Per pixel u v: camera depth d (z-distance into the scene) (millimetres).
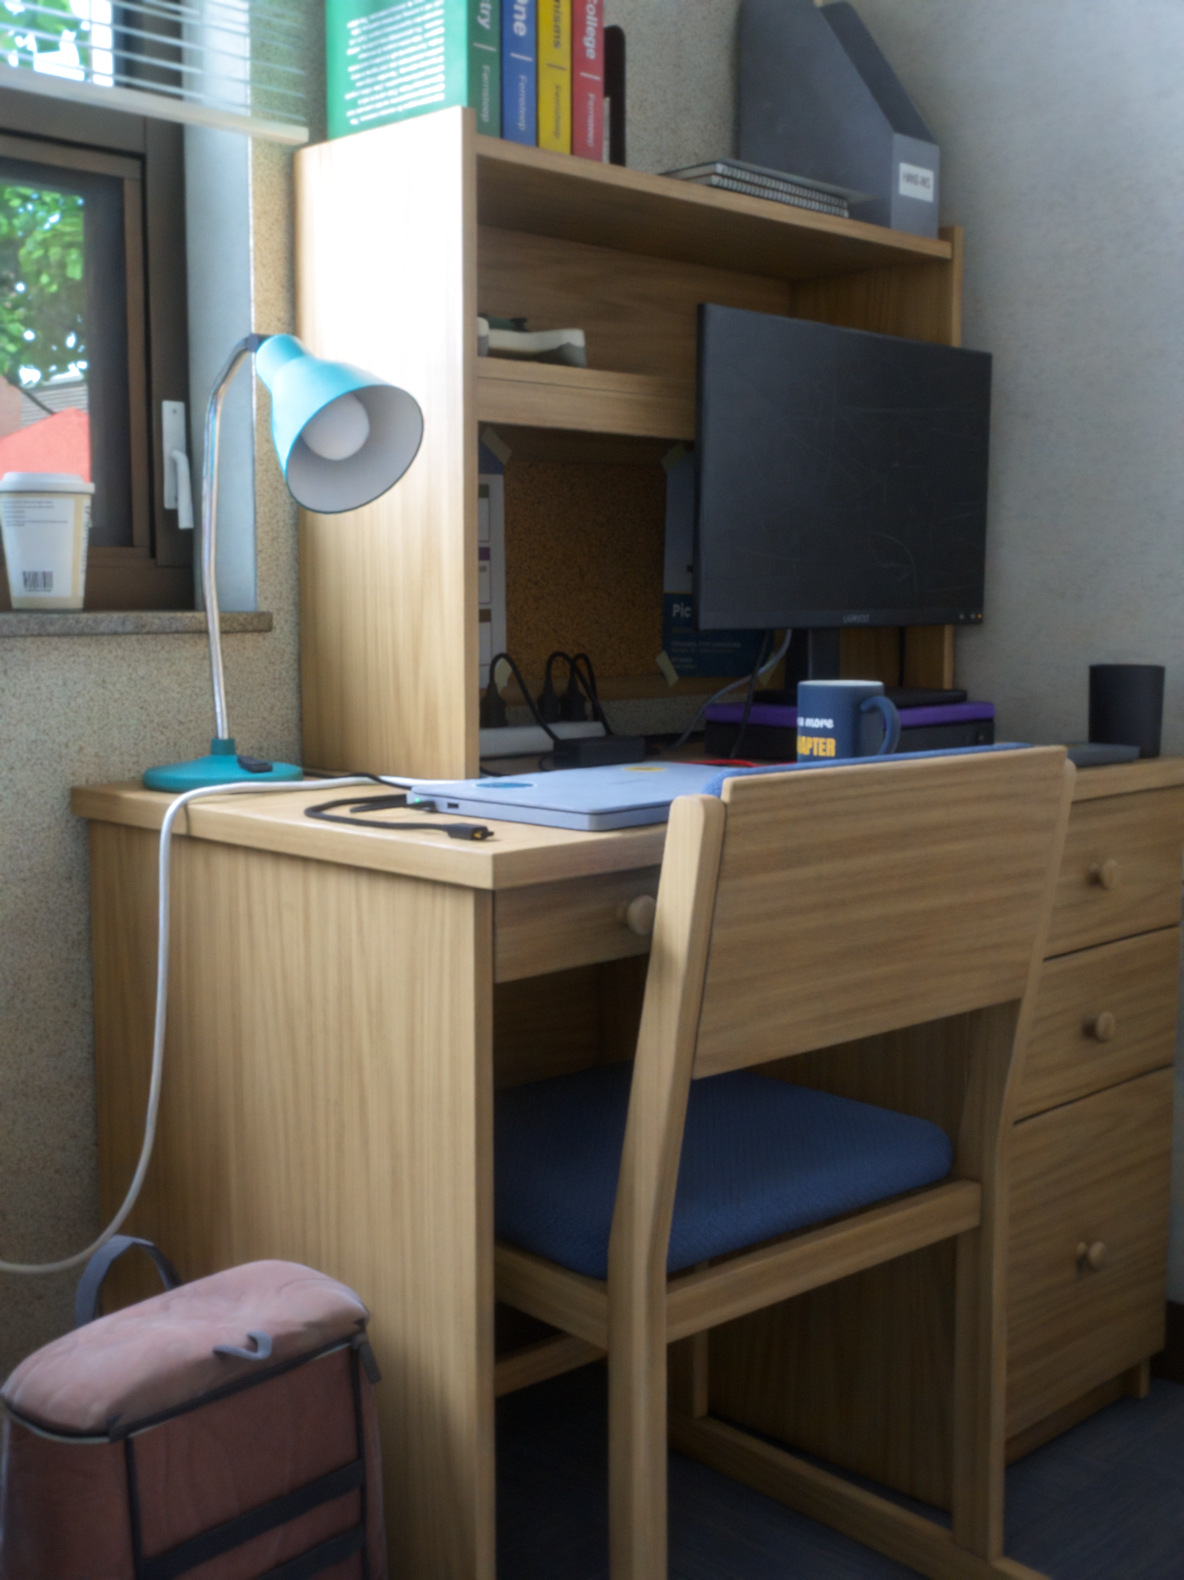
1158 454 2121
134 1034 1699
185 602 1935
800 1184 1555
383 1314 1459
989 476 2283
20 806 1697
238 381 1858
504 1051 2083
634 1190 1379
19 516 1680
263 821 1503
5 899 1694
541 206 1911
